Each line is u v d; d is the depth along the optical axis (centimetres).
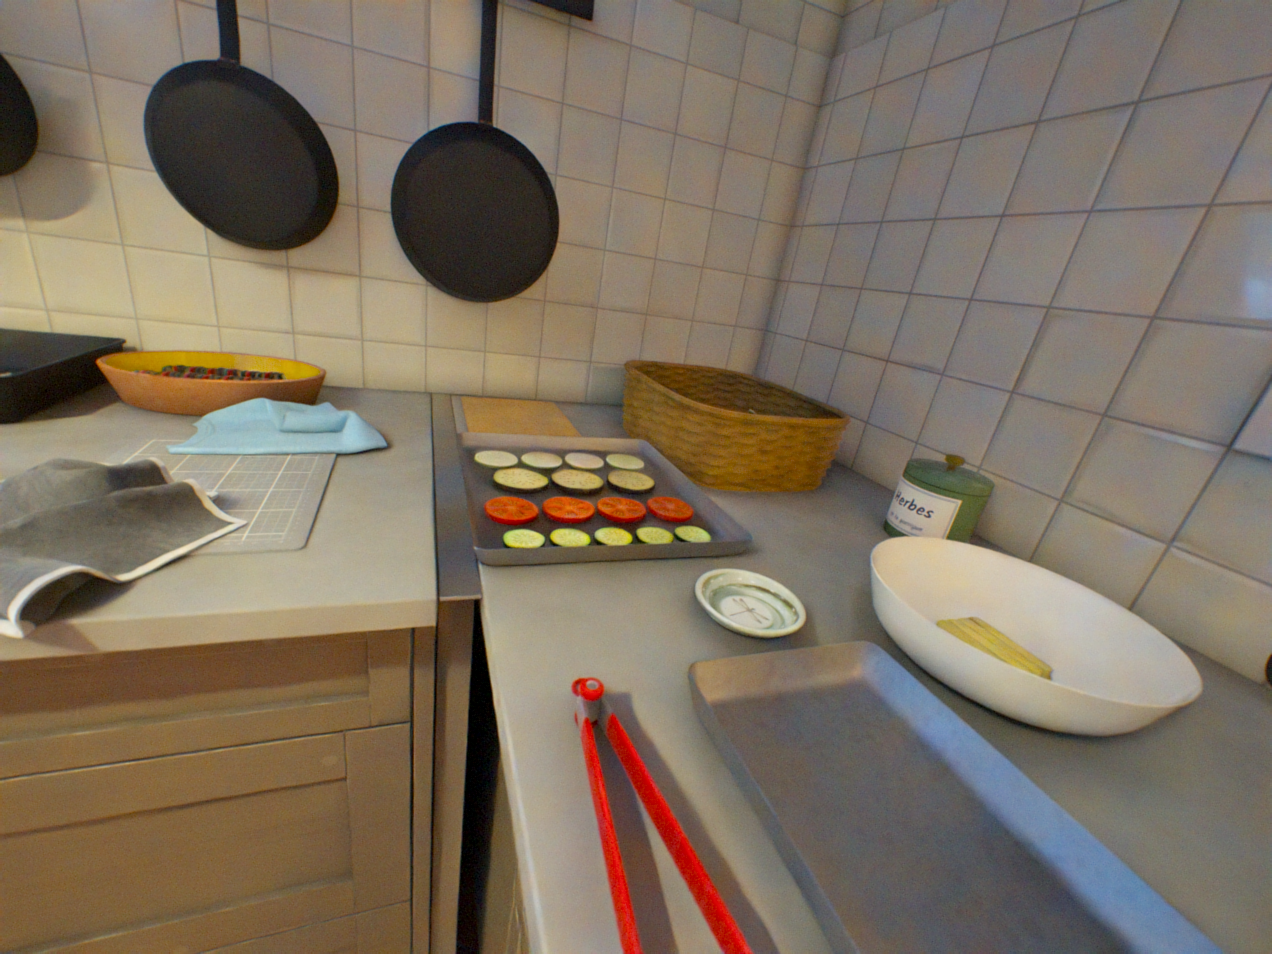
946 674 37.8
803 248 109.2
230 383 71.5
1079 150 63.2
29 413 63.9
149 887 51.2
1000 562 51.2
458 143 78.6
